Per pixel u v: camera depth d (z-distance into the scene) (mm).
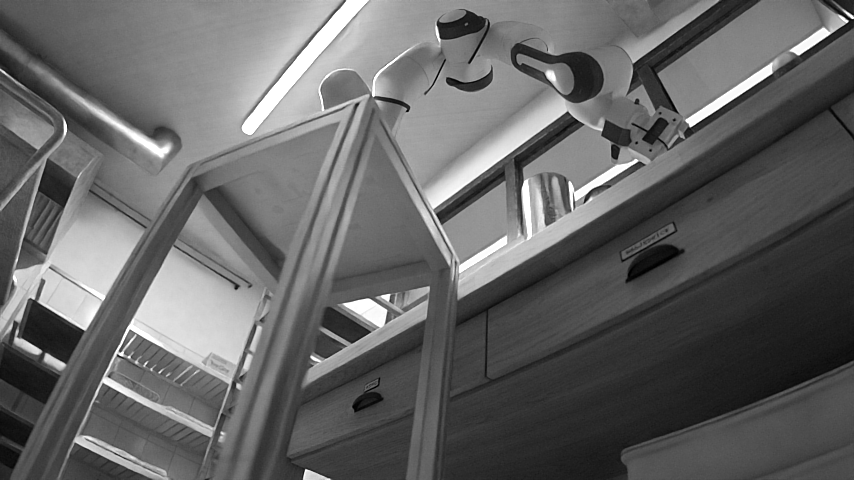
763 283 690
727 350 810
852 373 530
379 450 1221
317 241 567
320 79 3010
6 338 2773
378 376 1234
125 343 3166
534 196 1093
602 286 848
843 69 605
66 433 559
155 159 3223
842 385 538
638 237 842
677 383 893
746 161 735
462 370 1010
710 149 743
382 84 1229
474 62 1246
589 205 905
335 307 2110
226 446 411
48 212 3142
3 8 2757
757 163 715
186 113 3267
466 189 2964
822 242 621
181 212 852
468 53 1227
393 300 2892
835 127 623
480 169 2968
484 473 1262
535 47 1061
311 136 799
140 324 3501
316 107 3150
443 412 787
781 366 831
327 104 1132
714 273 702
